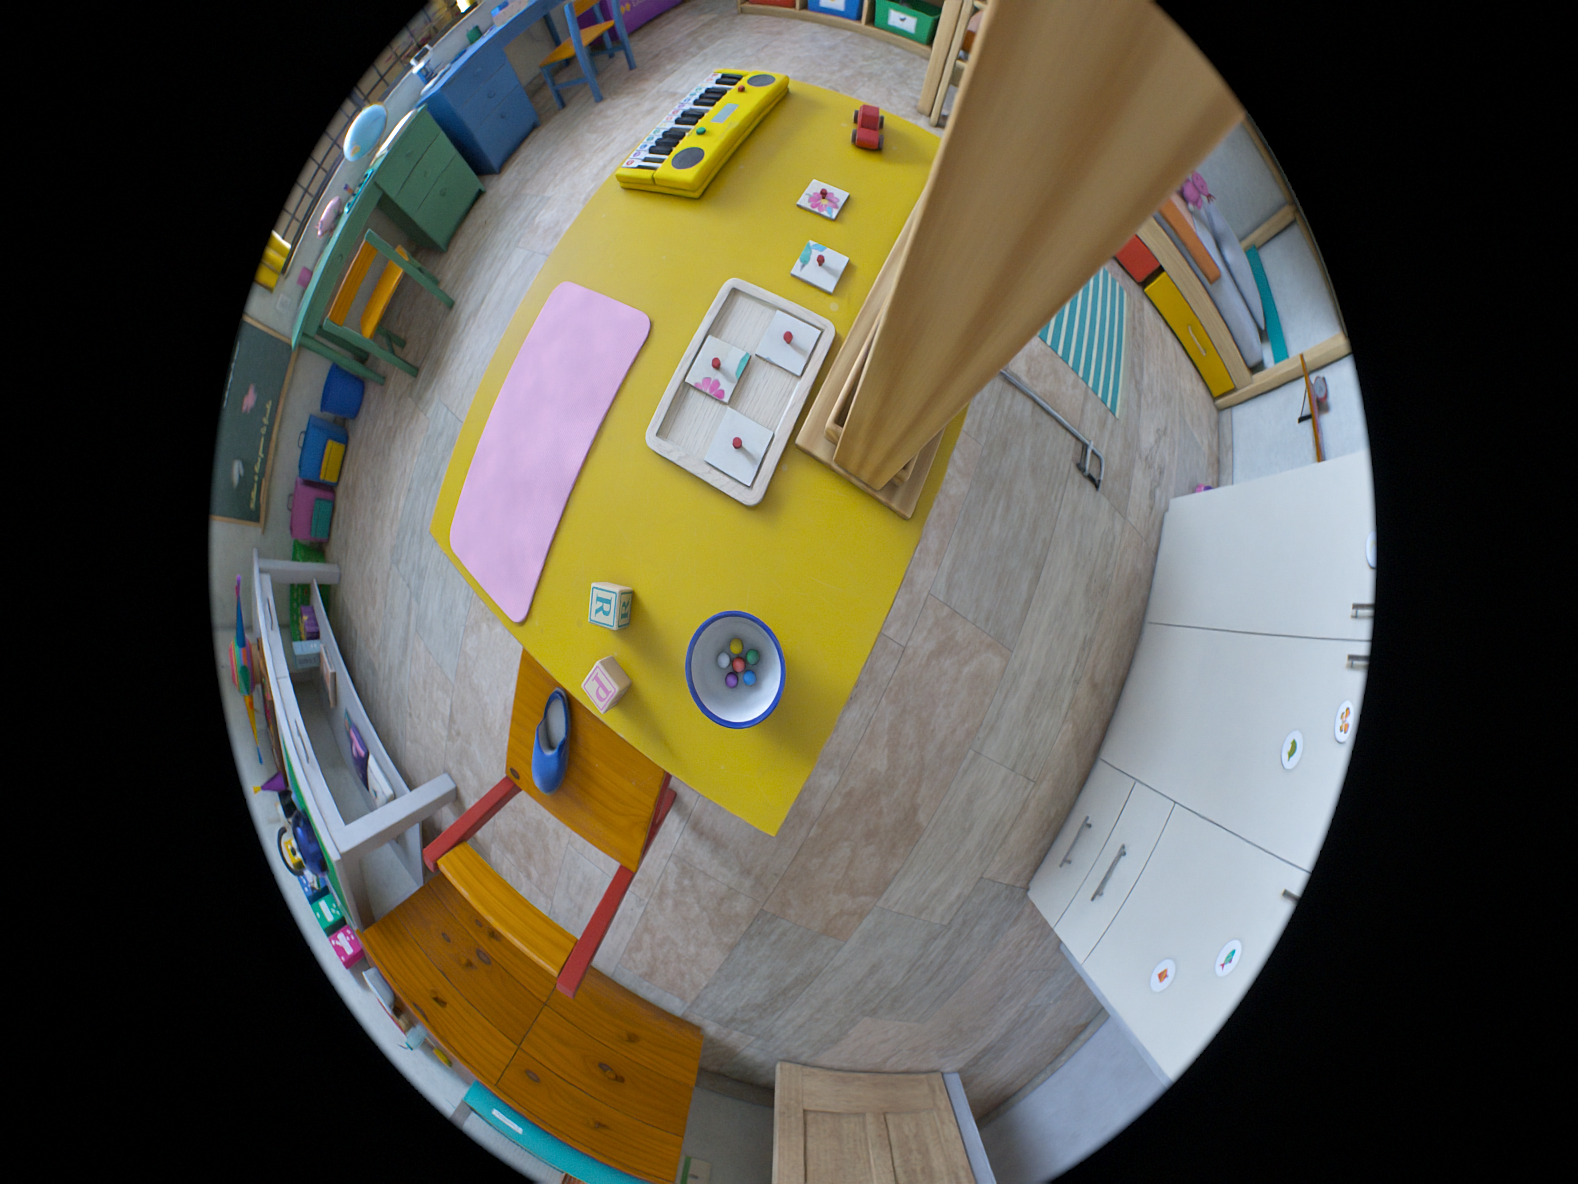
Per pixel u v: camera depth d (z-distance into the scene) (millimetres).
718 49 1046
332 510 950
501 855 900
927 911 899
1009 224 86
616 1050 566
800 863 910
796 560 443
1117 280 989
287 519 604
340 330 455
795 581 442
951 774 919
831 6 929
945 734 924
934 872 906
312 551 826
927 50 986
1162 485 953
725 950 893
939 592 939
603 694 397
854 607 441
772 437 443
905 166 469
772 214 463
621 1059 542
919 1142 416
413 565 943
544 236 992
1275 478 359
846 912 901
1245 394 728
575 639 439
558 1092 287
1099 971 395
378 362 986
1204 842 324
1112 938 431
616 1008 732
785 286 457
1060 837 887
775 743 434
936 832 912
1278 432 515
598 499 446
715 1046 863
